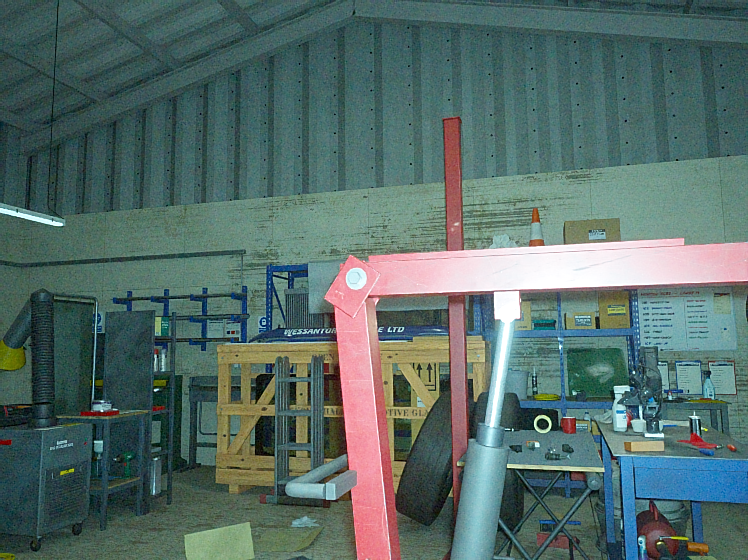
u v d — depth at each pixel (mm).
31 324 4805
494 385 1189
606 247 1148
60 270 8271
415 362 5481
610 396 6148
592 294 6303
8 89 7786
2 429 4361
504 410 4407
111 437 5348
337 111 7488
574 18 6557
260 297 7378
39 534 4184
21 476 4258
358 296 1254
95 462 5268
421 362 5465
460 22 6854
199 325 7574
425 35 7177
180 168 7947
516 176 6654
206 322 7536
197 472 6906
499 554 4046
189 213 7788
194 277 7665
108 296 8007
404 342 5525
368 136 7336
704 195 6101
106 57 7624
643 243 1131
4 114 8093
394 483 5417
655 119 6354
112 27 6846
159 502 5549
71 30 7026
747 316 5714
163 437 6886
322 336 5856
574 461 2863
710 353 5936
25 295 8398
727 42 6054
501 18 6787
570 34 6570
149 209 7968
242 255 7488
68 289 8198
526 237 6553
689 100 6288
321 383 5624
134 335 5394
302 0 7471
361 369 1246
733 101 6207
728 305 5921
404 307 6157
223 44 7920
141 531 4658
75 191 8496
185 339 7552
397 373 5679
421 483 4335
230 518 4991
